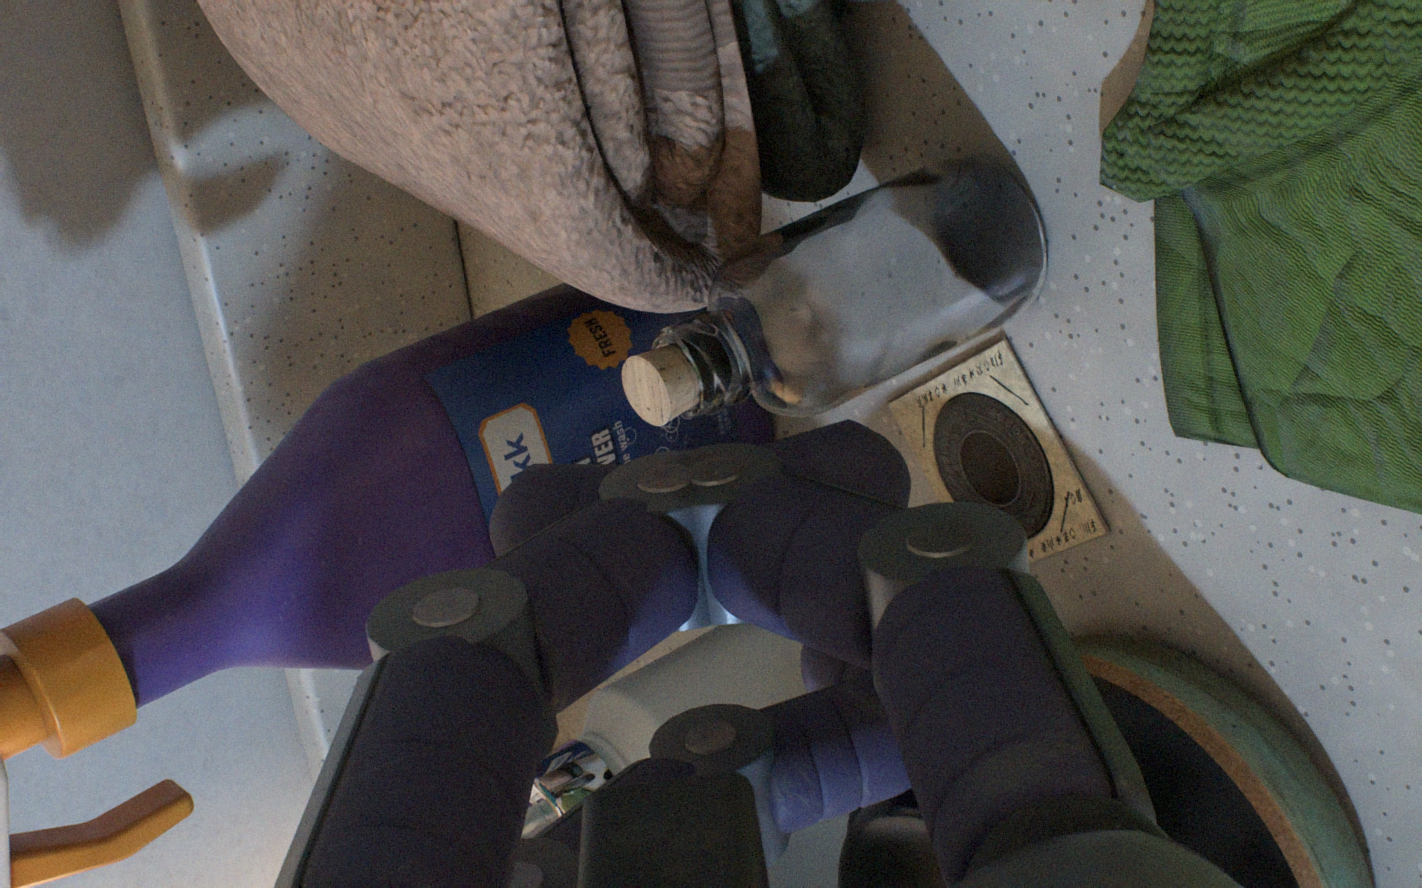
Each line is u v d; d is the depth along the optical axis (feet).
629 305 1.369
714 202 1.347
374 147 1.485
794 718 0.932
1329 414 1.159
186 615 1.425
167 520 1.986
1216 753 1.309
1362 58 1.068
